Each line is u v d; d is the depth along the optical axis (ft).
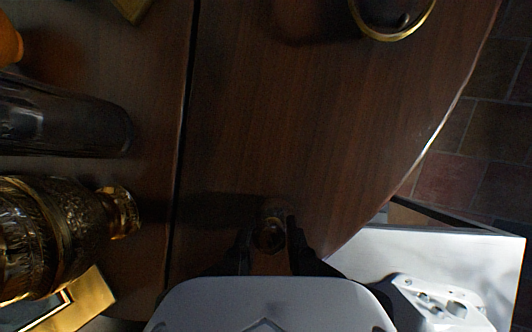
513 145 2.309
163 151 0.711
